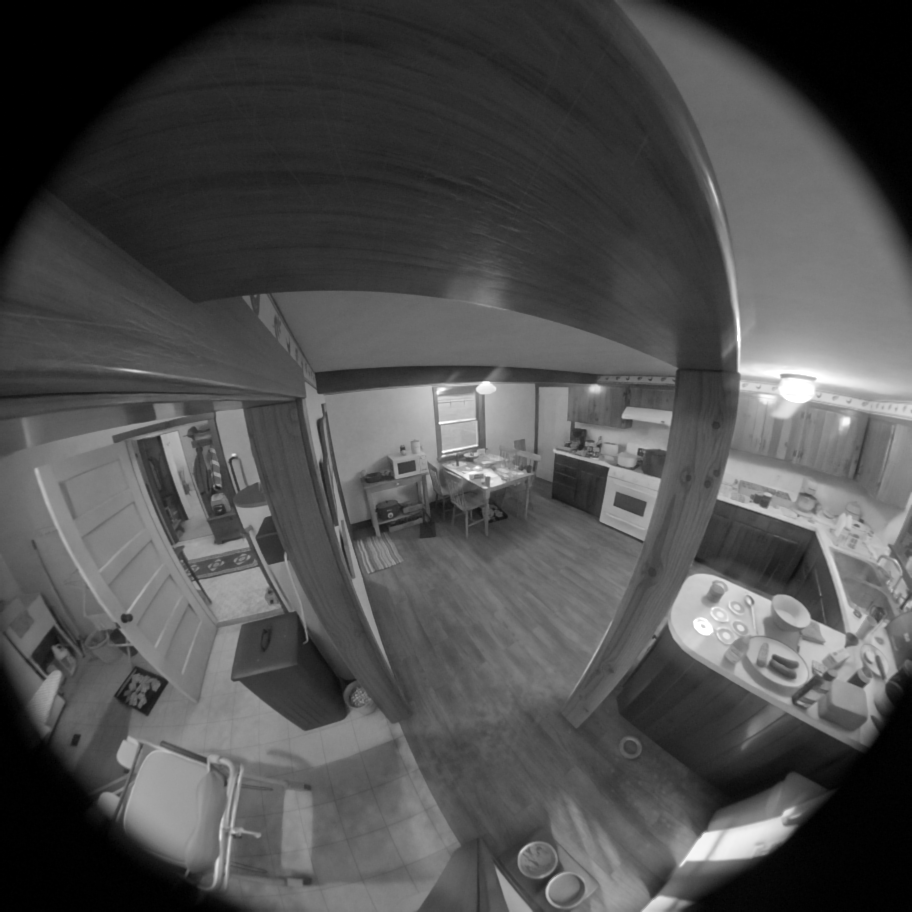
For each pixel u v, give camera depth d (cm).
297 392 43.0
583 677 85.5
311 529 59.7
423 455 318.8
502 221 6.3
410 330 71.4
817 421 89.9
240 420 135.8
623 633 67.4
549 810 48.6
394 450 338.1
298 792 49.8
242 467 142.7
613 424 299.2
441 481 391.7
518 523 332.1
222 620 153.6
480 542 295.2
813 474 106.5
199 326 7.8
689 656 62.0
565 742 83.6
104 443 75.8
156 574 95.0
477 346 107.7
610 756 68.4
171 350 5.8
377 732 95.1
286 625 95.4
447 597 211.2
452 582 230.5
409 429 342.4
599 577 214.2
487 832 41.8
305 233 5.6
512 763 77.1
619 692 104.9
